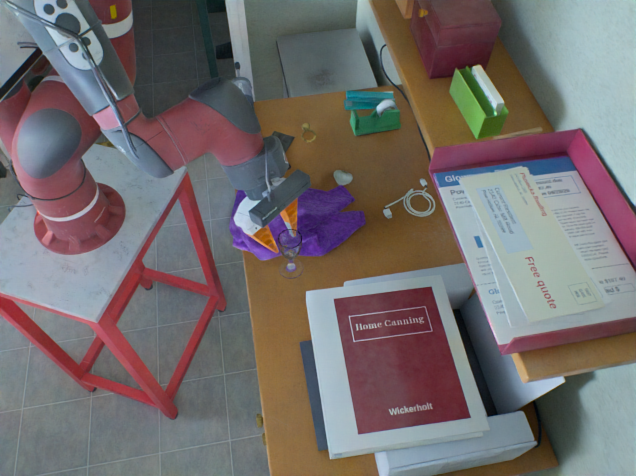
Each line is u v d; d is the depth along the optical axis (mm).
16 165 1004
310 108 1530
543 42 863
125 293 1888
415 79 923
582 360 642
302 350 1087
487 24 846
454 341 946
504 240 728
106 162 1359
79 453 1718
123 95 747
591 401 877
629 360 644
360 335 951
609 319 668
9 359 1892
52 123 932
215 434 1754
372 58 1933
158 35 2921
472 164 811
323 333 953
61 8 690
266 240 994
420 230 1296
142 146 768
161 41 2892
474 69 851
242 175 874
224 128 812
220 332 1954
